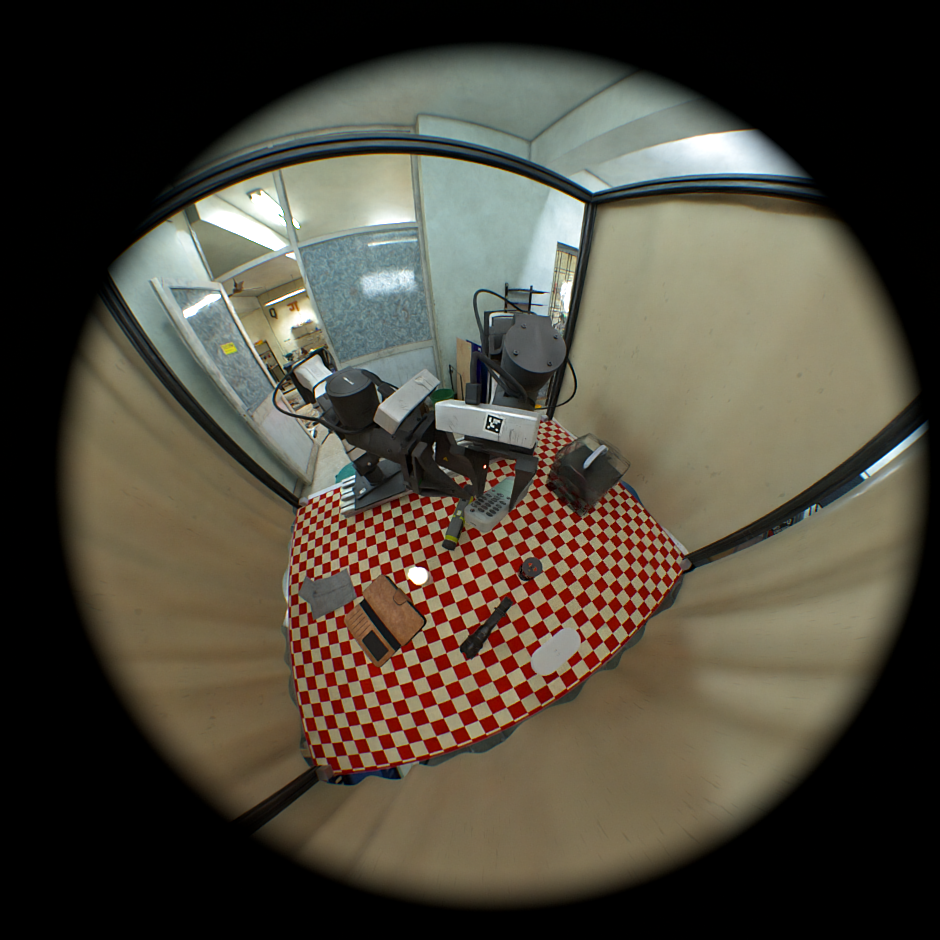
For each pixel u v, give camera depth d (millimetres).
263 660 189
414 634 342
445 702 259
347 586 412
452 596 427
